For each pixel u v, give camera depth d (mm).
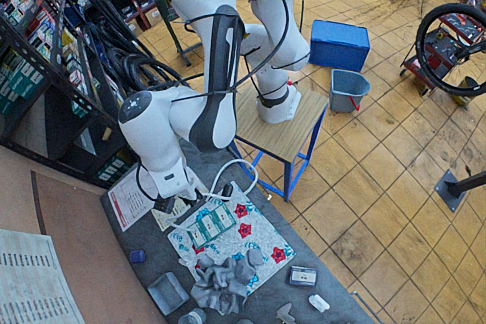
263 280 654
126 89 1300
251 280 654
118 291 529
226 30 246
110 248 630
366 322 613
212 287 633
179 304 591
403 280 1427
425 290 1396
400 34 2142
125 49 1597
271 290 649
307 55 499
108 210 723
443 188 1599
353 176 1643
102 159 728
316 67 1943
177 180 383
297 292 646
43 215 399
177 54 2060
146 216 715
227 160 764
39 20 380
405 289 1408
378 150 1699
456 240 1486
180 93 337
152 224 708
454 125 1775
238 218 706
